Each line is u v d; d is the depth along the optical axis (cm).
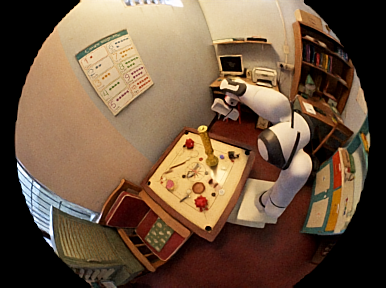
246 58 113.4
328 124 40.4
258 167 118.3
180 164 88.4
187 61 96.4
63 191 26.4
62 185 26.7
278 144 19.8
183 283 36.2
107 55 36.8
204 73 127.5
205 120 165.8
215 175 73.3
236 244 67.4
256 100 28.0
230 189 63.3
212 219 53.7
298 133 17.3
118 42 37.2
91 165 50.4
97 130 51.2
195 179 76.0
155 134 95.9
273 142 20.6
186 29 73.8
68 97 26.5
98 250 20.2
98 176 56.0
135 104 70.6
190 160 88.1
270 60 91.6
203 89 137.0
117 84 52.8
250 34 76.7
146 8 30.4
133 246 47.5
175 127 115.6
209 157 72.4
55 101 18.3
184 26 69.7
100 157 56.4
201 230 49.1
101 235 37.9
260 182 67.5
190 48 91.4
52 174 19.6
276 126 22.3
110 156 63.5
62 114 25.7
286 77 93.1
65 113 27.7
